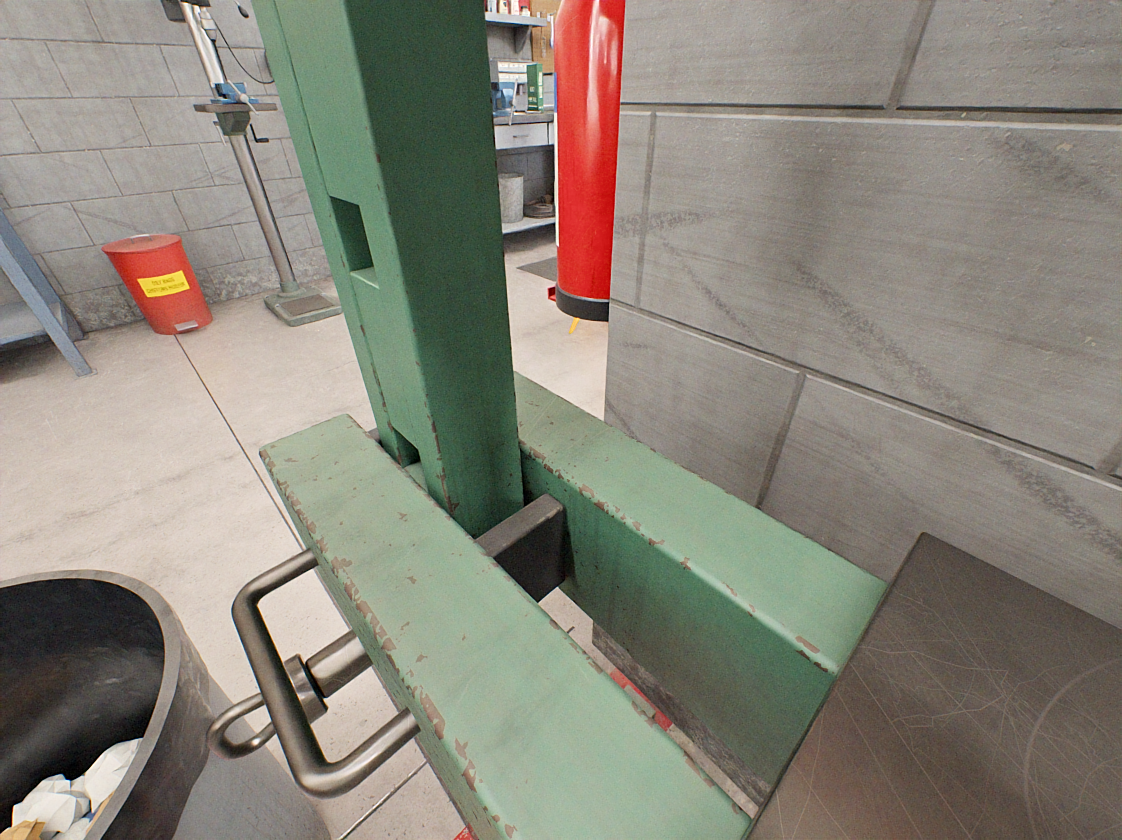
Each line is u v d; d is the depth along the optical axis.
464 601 0.190
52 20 1.974
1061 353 0.307
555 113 0.576
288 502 0.245
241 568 1.227
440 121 0.160
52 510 1.403
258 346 2.298
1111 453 0.309
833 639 0.176
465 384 0.217
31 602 0.513
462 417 0.224
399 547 0.212
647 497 0.237
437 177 0.167
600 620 0.288
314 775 0.183
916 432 0.390
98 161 2.228
